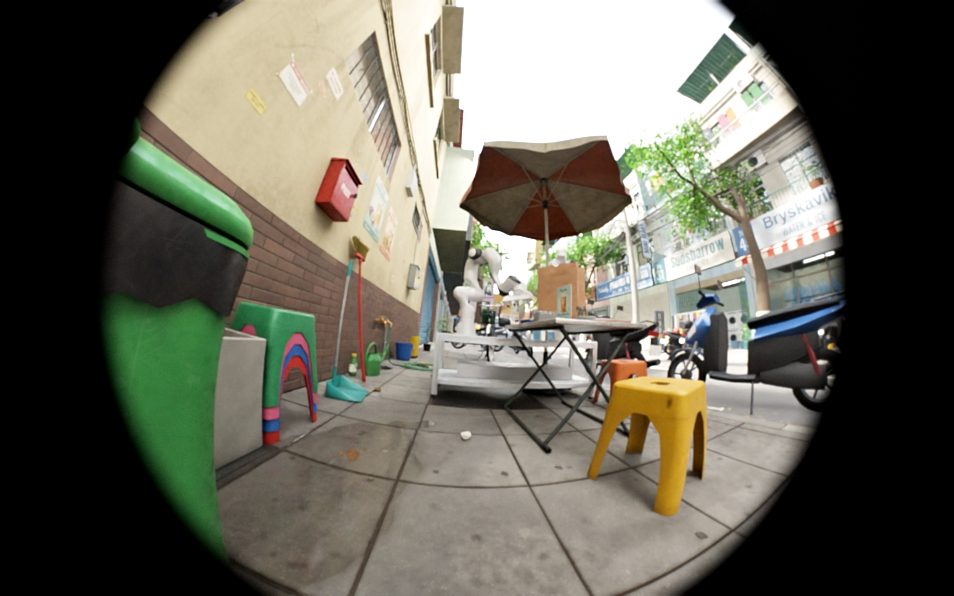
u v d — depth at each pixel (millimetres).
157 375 54
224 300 103
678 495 300
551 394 1695
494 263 1687
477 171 2054
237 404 393
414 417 1038
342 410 941
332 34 758
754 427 513
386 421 927
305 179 1003
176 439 56
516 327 1272
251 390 453
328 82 918
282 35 484
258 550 152
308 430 657
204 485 64
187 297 75
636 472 510
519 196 2648
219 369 352
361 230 1858
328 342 1447
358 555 228
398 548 268
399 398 1322
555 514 389
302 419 727
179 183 61
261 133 624
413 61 2131
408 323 4286
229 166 523
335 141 1189
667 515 286
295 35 545
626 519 321
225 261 101
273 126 674
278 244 893
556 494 472
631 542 248
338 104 1090
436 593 180
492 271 1706
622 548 240
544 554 266
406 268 3741
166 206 59
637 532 270
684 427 365
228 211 98
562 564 234
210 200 83
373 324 2387
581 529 323
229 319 621
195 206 74
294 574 143
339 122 1167
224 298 103
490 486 524
